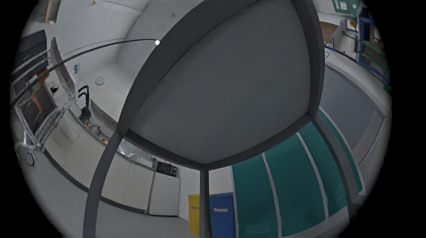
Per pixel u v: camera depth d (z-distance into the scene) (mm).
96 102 1134
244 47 171
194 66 203
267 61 185
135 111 223
